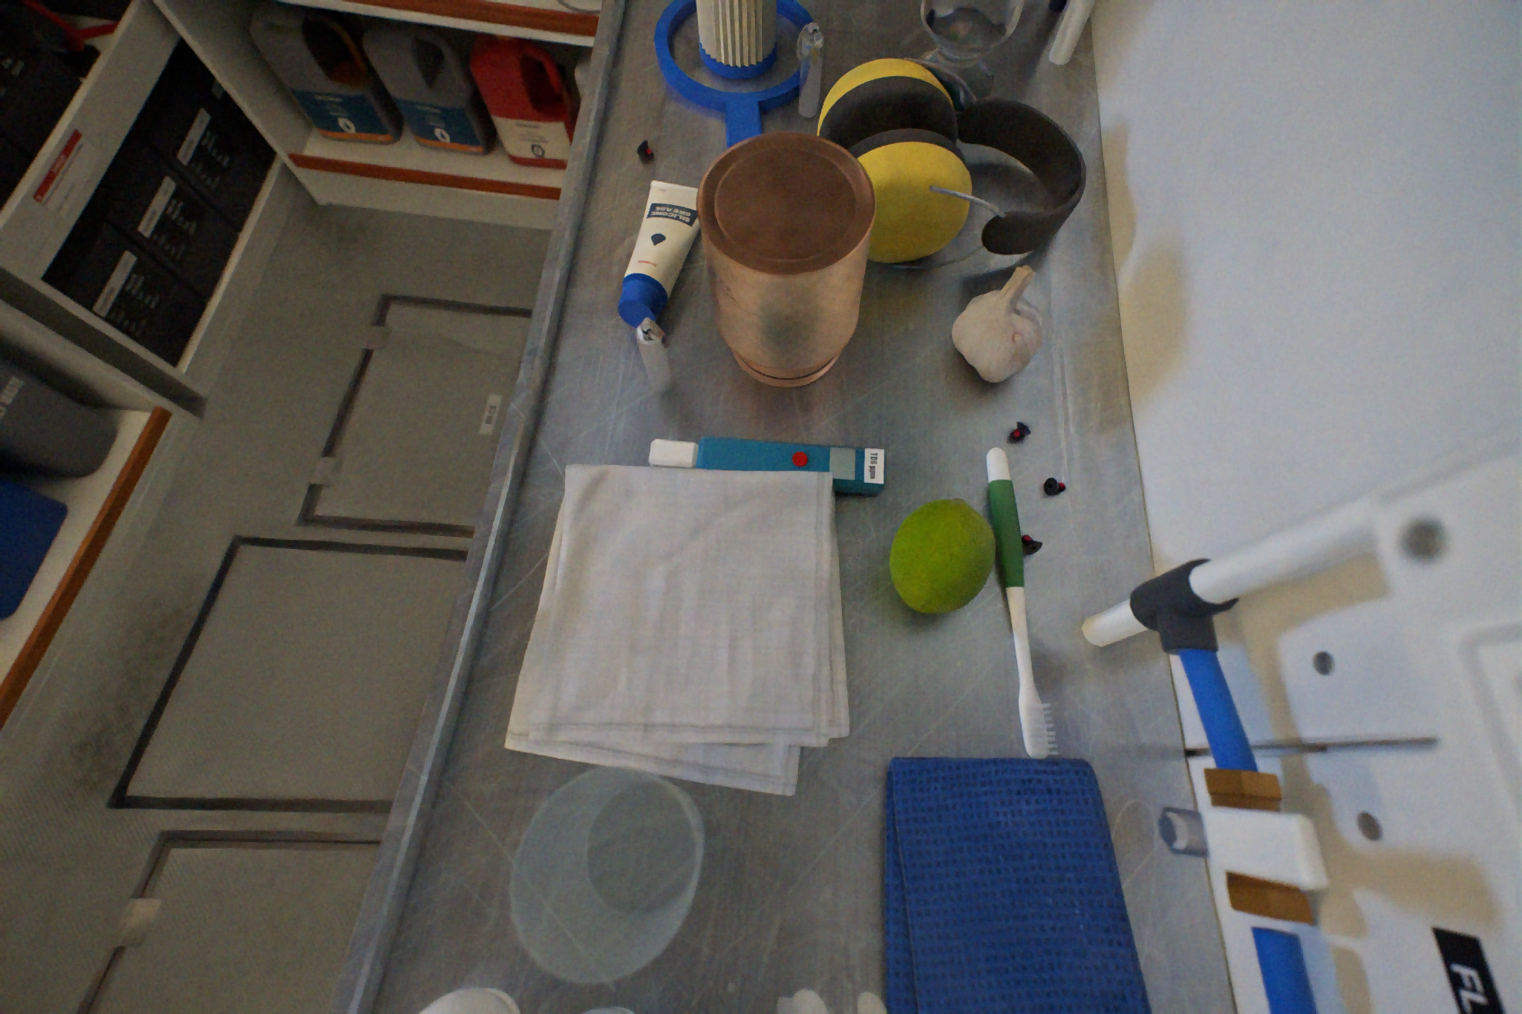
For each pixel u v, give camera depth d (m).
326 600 1.277
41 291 1.145
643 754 0.353
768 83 0.551
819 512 0.399
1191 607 0.295
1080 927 0.324
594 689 0.362
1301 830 0.205
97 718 1.196
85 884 1.109
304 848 1.129
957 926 0.322
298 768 1.170
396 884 0.318
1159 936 0.334
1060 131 0.491
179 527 1.324
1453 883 0.235
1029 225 0.455
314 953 1.079
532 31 1.212
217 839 1.146
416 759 0.335
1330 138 0.312
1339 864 0.276
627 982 0.319
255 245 1.525
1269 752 0.328
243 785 1.159
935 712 0.368
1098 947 0.321
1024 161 0.519
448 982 0.317
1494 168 0.242
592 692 0.362
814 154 0.359
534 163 1.566
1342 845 0.275
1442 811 0.239
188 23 1.297
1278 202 0.338
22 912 1.095
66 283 1.225
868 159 0.419
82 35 1.265
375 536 1.330
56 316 1.204
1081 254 0.496
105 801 1.151
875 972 0.323
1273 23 0.360
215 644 1.242
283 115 1.504
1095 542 0.410
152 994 1.060
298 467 1.379
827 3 0.588
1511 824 0.095
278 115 1.492
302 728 1.193
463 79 1.463
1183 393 0.395
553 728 0.354
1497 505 0.099
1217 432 0.362
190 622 1.259
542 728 0.353
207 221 1.472
